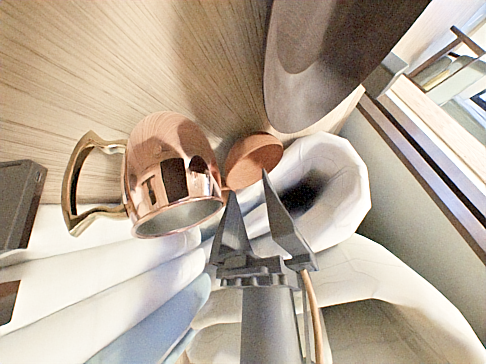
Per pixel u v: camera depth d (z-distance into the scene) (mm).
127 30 65
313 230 214
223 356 266
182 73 92
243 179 242
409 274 152
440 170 219
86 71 69
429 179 222
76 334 103
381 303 237
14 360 80
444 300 141
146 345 135
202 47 86
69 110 78
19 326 91
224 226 134
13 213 73
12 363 79
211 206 144
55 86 68
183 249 238
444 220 223
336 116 294
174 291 191
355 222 192
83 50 63
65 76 67
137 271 165
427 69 1584
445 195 210
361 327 224
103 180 134
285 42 106
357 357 192
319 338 84
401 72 134
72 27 56
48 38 55
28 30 51
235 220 154
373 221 472
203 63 94
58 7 51
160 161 74
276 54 110
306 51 122
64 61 63
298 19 96
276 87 126
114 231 154
